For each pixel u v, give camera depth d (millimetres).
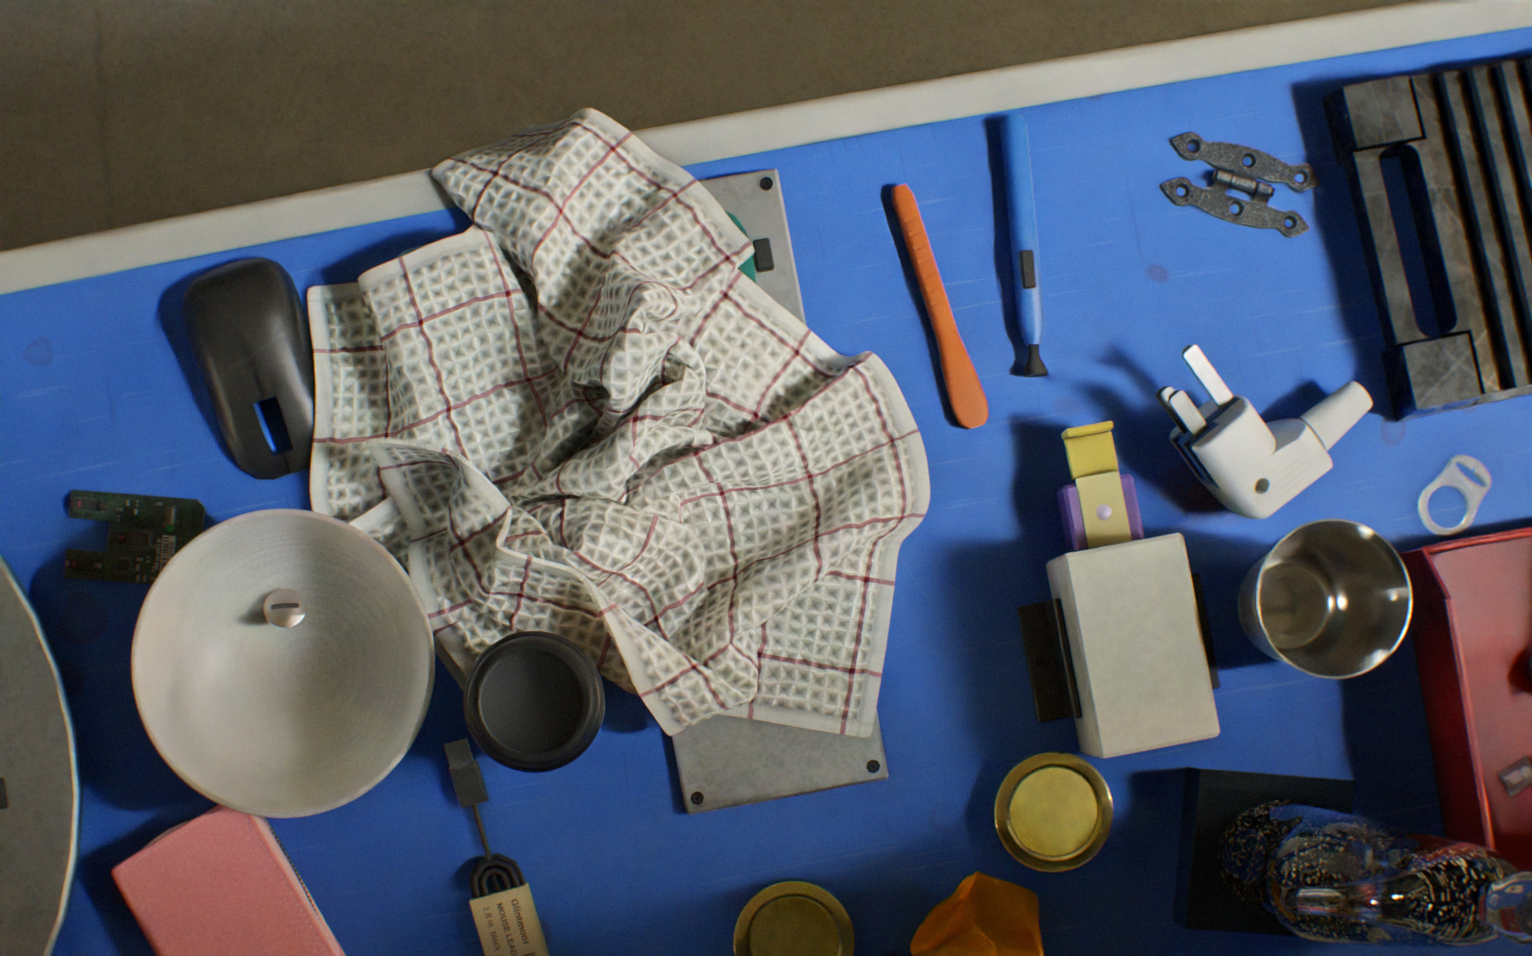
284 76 2157
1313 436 1208
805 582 1204
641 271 1216
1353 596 1212
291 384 1234
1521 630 1235
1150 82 1265
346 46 2159
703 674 1195
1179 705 1161
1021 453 1247
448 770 1234
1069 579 1167
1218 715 1236
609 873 1229
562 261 1229
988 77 1266
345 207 1260
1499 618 1236
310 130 2153
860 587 1232
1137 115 1262
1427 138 1227
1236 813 1192
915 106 1264
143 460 1247
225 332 1228
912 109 1264
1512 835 1226
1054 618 1207
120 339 1253
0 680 1206
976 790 1233
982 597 1241
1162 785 1233
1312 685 1237
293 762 1216
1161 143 1261
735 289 1228
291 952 1201
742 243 1225
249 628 1230
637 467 1193
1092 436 1218
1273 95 1263
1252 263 1255
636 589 1218
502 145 1282
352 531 1172
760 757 1226
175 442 1248
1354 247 1256
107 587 1242
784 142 1263
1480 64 1248
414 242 1257
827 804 1232
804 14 2161
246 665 1229
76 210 2147
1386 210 1224
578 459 1201
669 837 1231
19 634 1208
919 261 1246
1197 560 1242
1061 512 1232
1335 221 1257
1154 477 1246
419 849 1230
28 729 1204
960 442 1248
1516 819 1227
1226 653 1238
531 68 2157
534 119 2153
